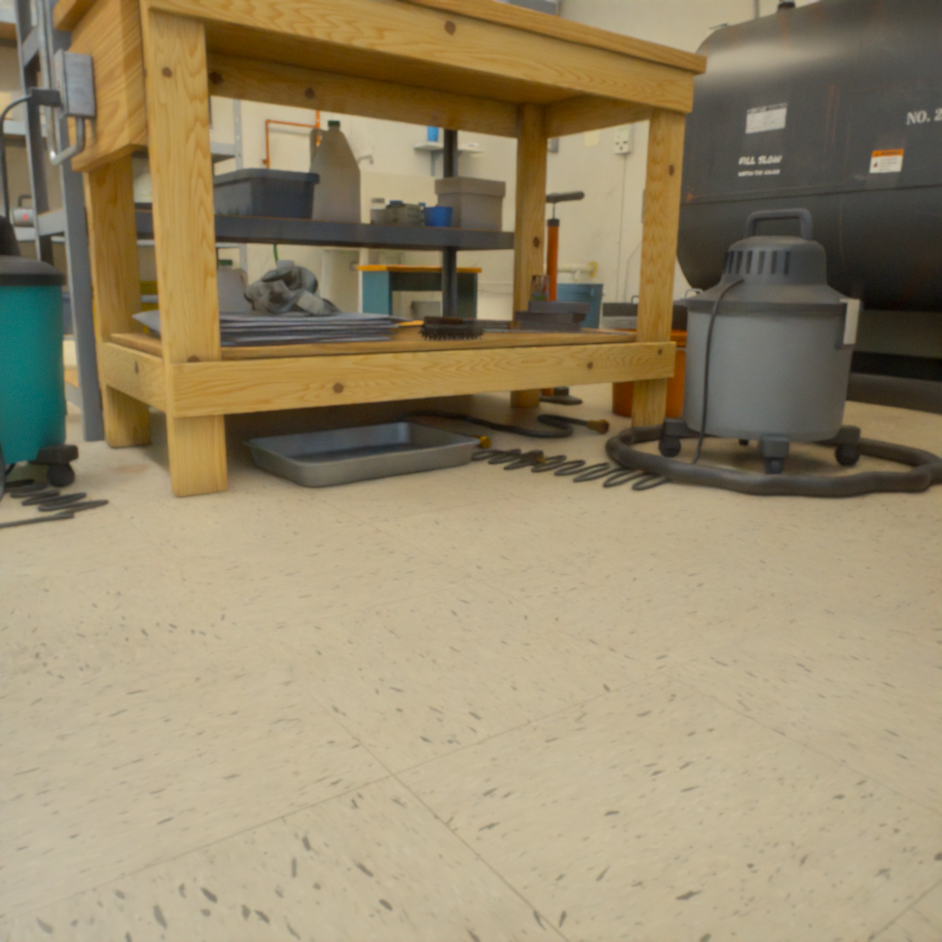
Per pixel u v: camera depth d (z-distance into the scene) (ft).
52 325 4.767
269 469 5.302
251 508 4.482
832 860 1.807
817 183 9.275
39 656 2.708
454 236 7.716
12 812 1.920
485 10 5.112
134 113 4.271
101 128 4.715
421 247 9.143
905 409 8.518
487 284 12.849
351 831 1.879
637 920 1.629
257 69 6.181
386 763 2.146
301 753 2.184
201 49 4.286
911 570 3.672
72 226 5.831
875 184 8.745
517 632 2.960
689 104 6.350
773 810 1.977
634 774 2.115
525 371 5.896
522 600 3.257
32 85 6.729
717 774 2.120
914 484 5.015
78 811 1.929
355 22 4.678
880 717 2.413
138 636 2.872
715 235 10.510
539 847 1.836
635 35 14.528
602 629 2.998
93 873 1.729
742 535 4.146
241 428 6.826
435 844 1.840
